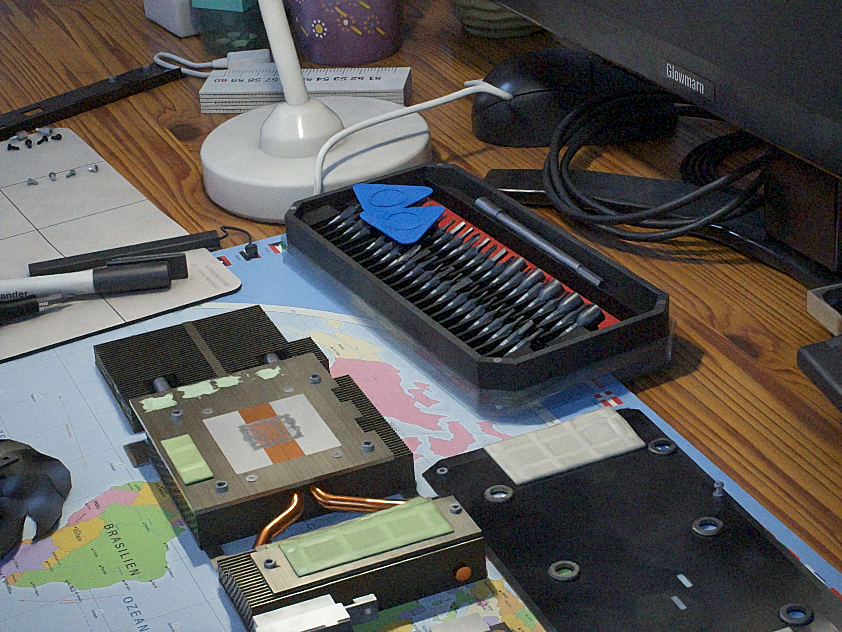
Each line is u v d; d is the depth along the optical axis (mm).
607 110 986
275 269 893
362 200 893
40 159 1031
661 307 781
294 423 731
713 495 699
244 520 695
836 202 813
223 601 664
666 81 791
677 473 715
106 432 771
